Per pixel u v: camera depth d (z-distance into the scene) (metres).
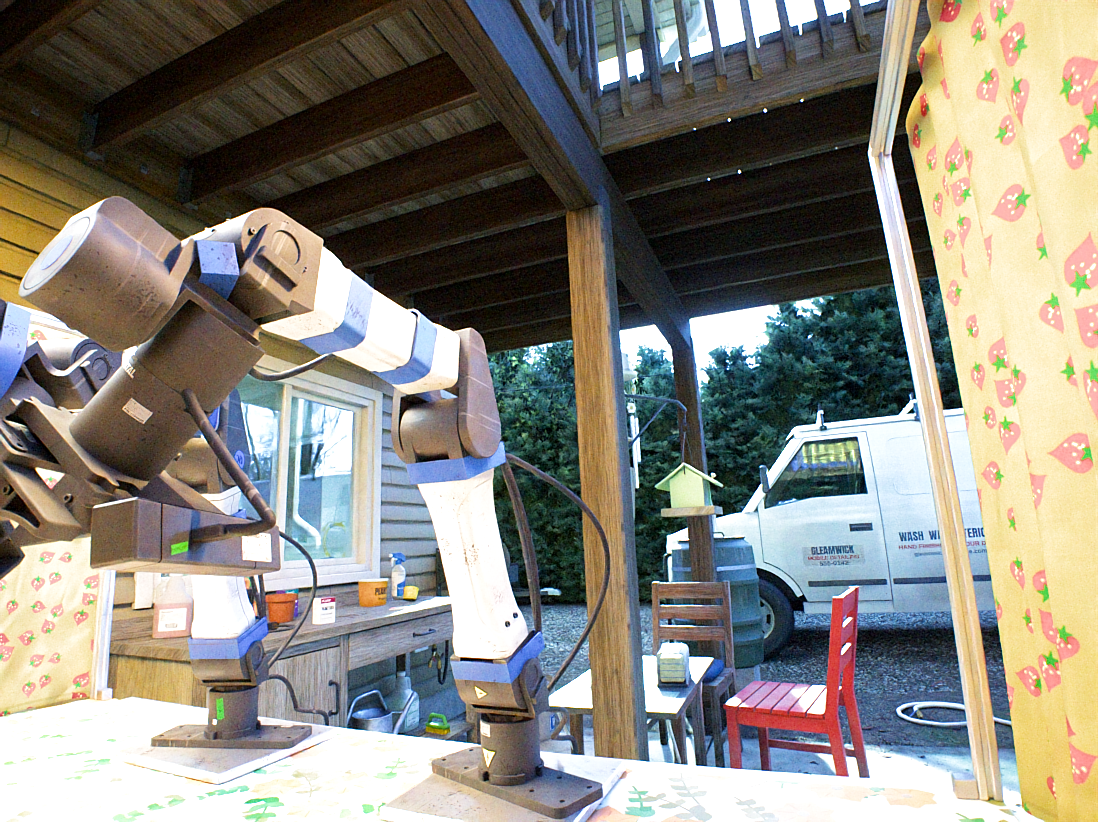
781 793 0.575
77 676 1.042
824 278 3.741
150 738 0.810
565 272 3.532
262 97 2.186
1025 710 0.492
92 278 0.285
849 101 2.256
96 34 1.836
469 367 0.563
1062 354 0.372
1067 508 0.370
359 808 0.584
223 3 1.772
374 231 3.091
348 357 0.492
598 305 2.068
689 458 3.766
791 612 5.126
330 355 0.553
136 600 2.125
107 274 0.290
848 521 5.078
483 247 3.299
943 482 0.587
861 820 0.506
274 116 2.285
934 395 0.601
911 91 2.170
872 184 2.553
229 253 0.351
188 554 0.296
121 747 0.770
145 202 2.355
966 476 4.823
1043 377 0.386
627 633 1.817
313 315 0.417
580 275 2.118
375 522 3.440
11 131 1.909
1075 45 0.284
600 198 2.175
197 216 2.551
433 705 3.742
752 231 3.139
